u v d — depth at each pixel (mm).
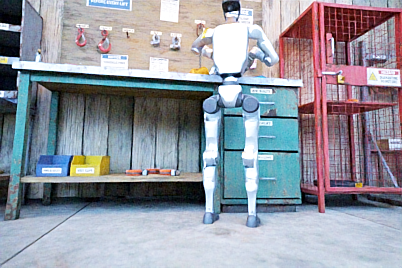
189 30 2462
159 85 1817
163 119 2365
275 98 1907
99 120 2276
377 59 2731
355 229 1457
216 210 1777
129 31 2368
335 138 2577
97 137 2258
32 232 1324
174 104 2397
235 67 1570
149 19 2411
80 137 2236
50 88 2105
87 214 1730
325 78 1971
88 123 2259
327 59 1988
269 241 1211
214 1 2534
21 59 1941
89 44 2299
